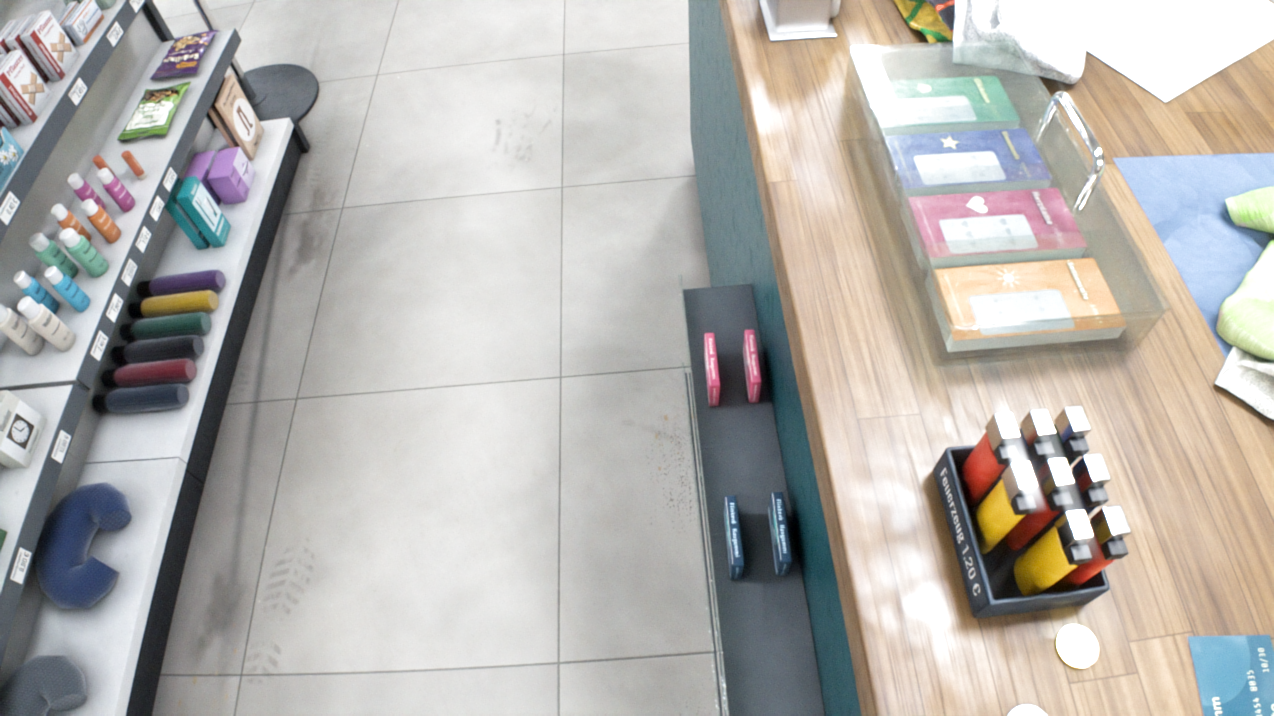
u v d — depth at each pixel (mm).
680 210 1862
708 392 823
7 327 1134
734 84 929
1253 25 701
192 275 1608
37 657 1122
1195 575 405
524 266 1791
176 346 1502
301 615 1350
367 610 1349
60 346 1184
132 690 1213
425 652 1302
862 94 636
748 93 668
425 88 2215
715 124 1211
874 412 480
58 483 1333
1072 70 633
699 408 833
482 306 1730
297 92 2228
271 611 1356
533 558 1386
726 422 821
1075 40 638
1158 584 405
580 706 1237
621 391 1577
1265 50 678
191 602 1372
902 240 559
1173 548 415
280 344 1707
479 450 1520
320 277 1815
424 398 1599
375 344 1689
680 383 1579
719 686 855
